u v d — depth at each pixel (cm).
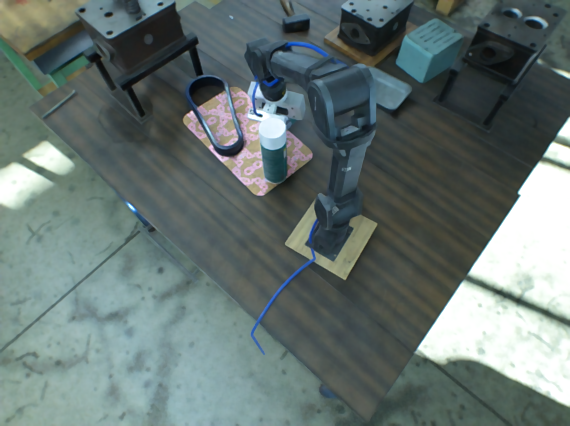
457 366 153.6
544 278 170.5
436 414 145.7
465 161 104.8
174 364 155.4
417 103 115.1
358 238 86.5
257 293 82.0
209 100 108.2
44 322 164.1
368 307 80.2
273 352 157.1
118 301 168.1
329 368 74.7
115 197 193.5
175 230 89.4
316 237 79.7
